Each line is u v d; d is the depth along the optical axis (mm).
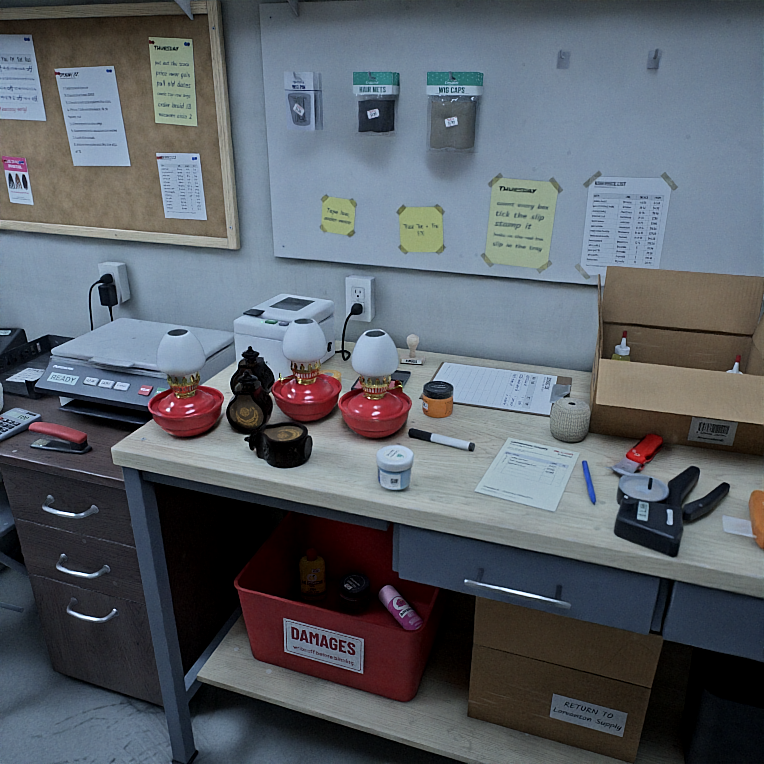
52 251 2065
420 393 1525
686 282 1438
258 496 1237
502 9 1406
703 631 1030
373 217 1671
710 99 1348
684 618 1032
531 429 1368
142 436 1332
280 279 1844
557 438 1324
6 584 2243
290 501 1217
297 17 1546
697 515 1070
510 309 1666
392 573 1844
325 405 1361
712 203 1417
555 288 1610
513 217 1559
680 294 1447
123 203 1898
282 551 1800
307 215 1726
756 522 1032
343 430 1359
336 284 1795
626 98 1394
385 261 1705
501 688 1454
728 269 1456
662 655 1686
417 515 1114
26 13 1761
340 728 1748
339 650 1529
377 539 1824
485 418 1412
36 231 2028
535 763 1415
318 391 1370
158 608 1444
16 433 1647
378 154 1607
